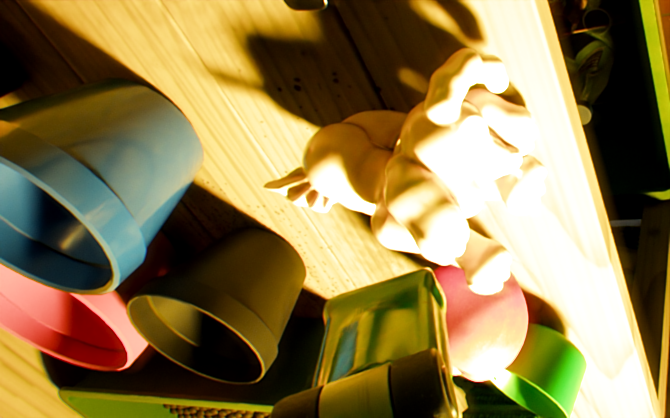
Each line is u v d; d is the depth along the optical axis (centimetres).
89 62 36.3
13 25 35.8
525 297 41.1
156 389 46.5
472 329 33.0
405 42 29.7
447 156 24.5
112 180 30.9
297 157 37.3
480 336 33.1
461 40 28.9
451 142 24.4
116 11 33.1
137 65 35.5
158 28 33.2
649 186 93.4
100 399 53.1
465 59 25.5
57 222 36.7
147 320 40.5
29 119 29.8
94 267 36.1
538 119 30.8
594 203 34.1
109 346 47.2
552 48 28.7
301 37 31.1
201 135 38.2
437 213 24.0
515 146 28.7
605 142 106.3
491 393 49.0
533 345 39.0
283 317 41.1
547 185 33.7
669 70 109.8
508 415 45.2
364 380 8.4
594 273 37.7
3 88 37.1
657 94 80.6
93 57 35.9
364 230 40.6
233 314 36.6
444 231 24.1
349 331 10.8
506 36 28.1
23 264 34.9
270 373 44.4
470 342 32.9
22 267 34.8
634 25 104.6
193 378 46.5
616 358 43.2
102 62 36.0
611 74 112.1
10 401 48.6
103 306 39.6
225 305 36.6
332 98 33.4
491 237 37.8
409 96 31.9
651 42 75.9
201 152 38.3
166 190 34.8
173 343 42.1
